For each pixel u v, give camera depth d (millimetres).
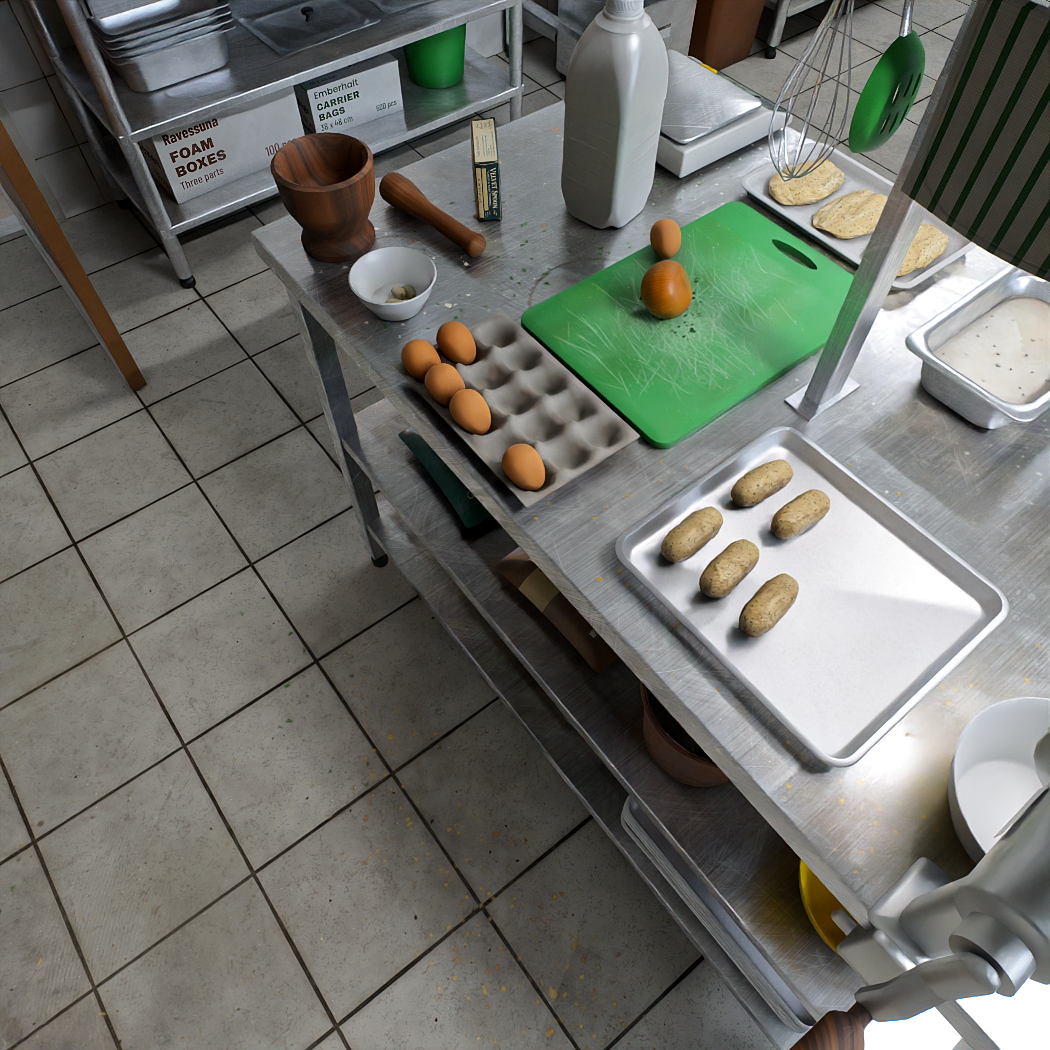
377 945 1417
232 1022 1352
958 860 670
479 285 1063
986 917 467
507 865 1490
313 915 1443
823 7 3333
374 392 2140
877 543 840
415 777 1579
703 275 1057
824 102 2932
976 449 912
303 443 2043
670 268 963
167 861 1492
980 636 759
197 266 2419
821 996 970
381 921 1438
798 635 782
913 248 1082
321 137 1043
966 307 951
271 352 2220
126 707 1656
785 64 3079
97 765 1590
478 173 1075
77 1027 1348
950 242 1110
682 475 890
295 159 1045
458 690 1679
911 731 731
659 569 822
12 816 1536
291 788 1567
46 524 1904
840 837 680
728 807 1092
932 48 3150
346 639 1742
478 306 1040
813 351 987
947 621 791
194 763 1593
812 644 776
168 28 1996
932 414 941
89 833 1519
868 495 854
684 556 807
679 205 1159
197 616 1772
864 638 780
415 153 2746
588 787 1382
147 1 1797
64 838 1514
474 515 1315
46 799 1553
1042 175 501
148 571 1834
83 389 2142
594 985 1384
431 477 1399
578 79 983
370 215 1144
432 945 1417
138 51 1973
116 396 2129
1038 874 464
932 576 819
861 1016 564
